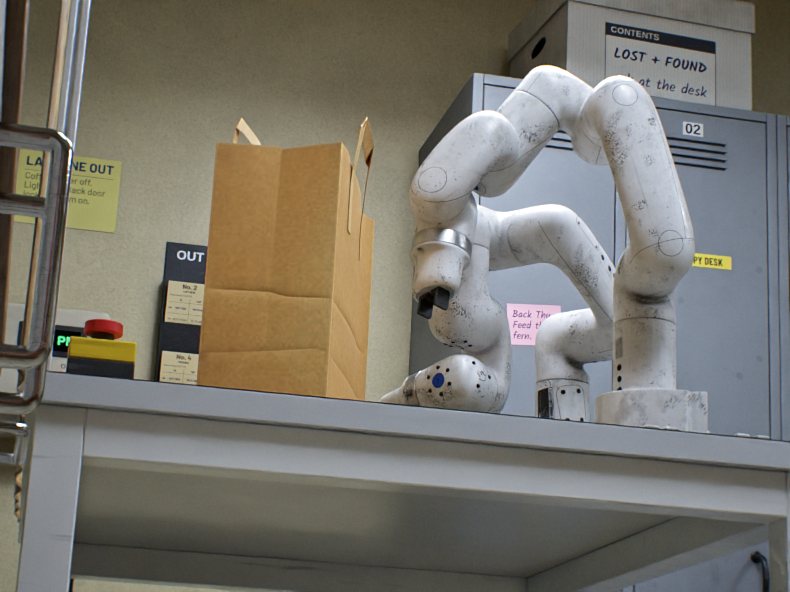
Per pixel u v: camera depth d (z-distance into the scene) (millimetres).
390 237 3564
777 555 1852
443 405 2364
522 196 3188
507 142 2237
